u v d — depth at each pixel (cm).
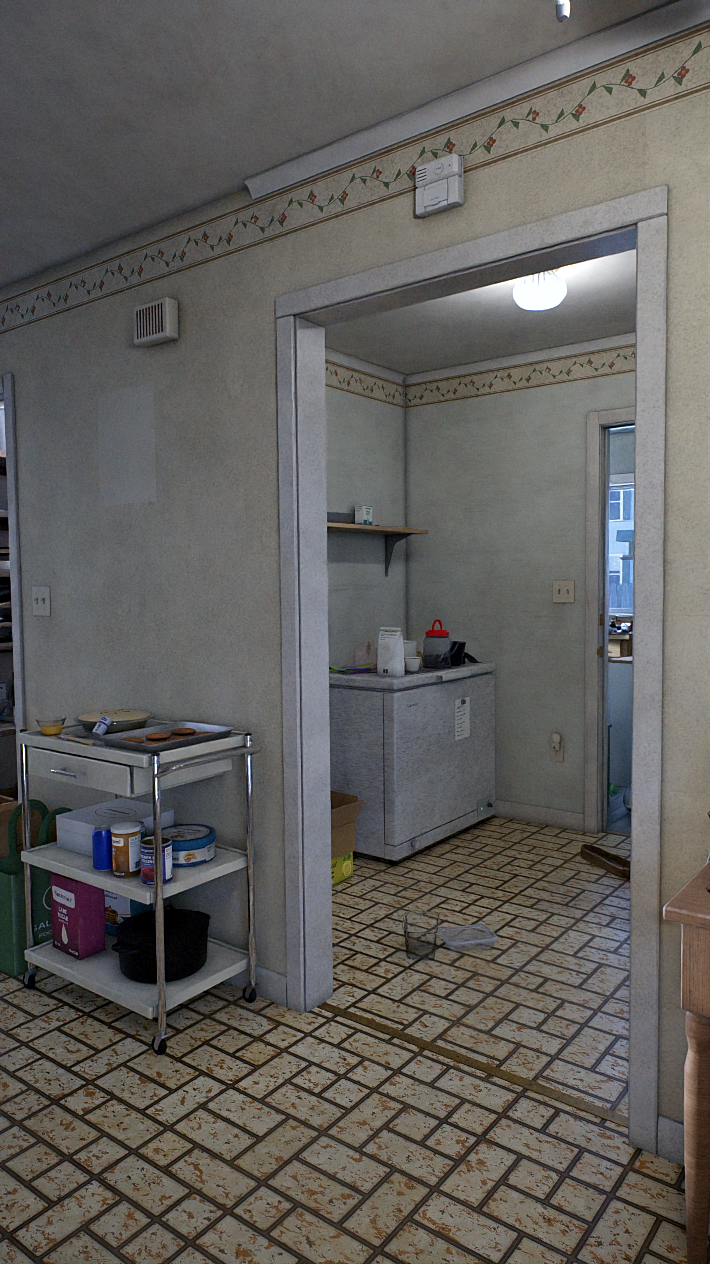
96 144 221.5
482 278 208.9
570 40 180.9
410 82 195.5
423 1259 158.9
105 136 217.6
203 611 268.0
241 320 251.0
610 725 469.1
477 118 200.6
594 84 183.3
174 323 265.8
